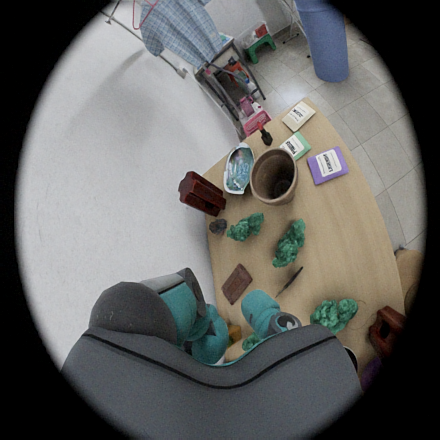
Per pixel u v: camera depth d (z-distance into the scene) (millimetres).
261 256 369
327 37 611
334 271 243
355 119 821
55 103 159
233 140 1380
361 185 229
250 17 1392
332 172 274
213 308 79
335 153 272
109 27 358
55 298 117
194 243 466
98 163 266
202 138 801
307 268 286
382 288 156
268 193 360
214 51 670
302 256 301
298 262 304
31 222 107
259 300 100
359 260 209
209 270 477
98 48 293
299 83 1275
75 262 172
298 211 329
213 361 63
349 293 208
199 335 62
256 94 1607
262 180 349
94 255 210
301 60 1290
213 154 843
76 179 209
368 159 733
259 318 88
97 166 263
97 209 242
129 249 283
